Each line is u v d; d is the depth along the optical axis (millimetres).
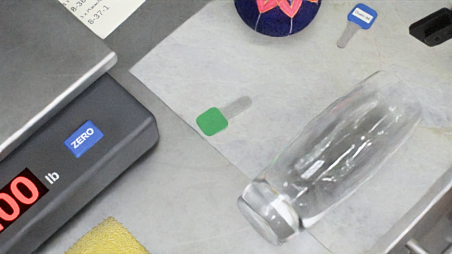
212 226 777
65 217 760
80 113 768
